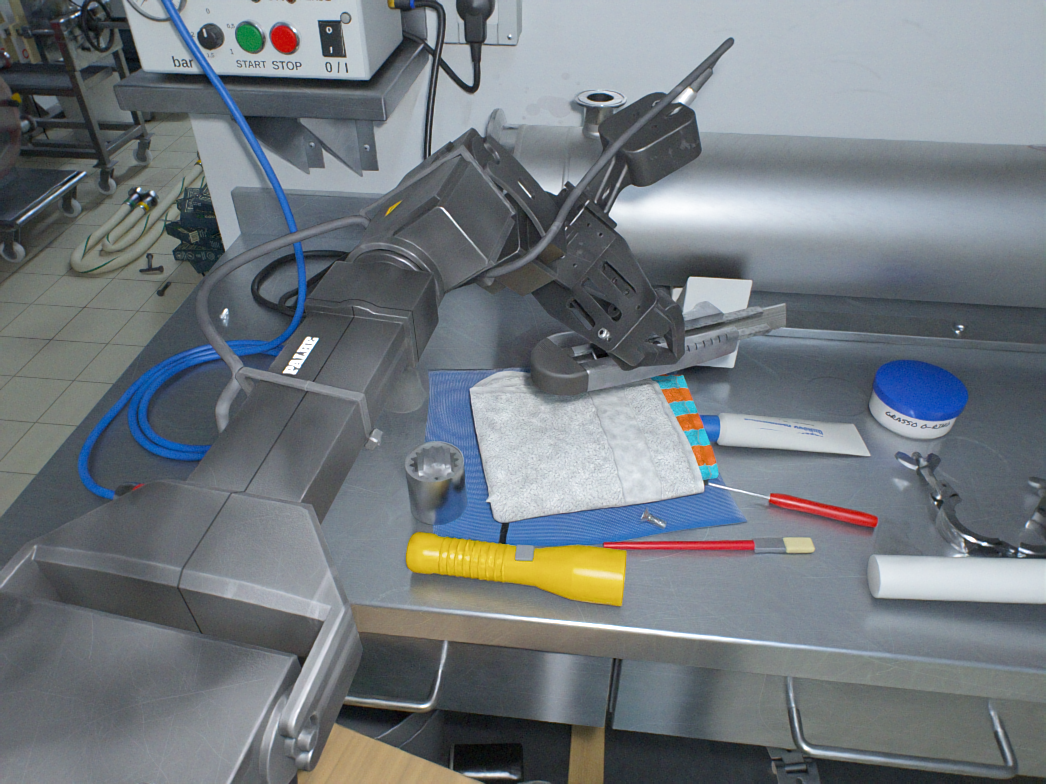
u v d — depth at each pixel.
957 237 0.702
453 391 0.776
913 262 0.719
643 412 0.683
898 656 0.547
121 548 0.223
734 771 1.128
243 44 0.723
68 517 0.649
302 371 0.290
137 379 0.782
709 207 0.718
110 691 0.190
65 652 0.198
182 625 0.232
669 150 0.438
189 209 2.504
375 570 0.606
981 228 0.697
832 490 0.672
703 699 0.636
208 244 2.589
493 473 0.634
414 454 0.634
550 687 0.652
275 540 0.225
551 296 0.494
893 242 0.710
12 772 0.175
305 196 0.997
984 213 0.695
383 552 0.619
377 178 0.991
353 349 0.299
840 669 0.563
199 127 0.976
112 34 2.927
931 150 0.720
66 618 0.205
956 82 0.840
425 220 0.327
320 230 0.381
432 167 0.371
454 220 0.324
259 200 1.009
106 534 0.228
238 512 0.232
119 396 0.773
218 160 1.002
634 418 0.677
